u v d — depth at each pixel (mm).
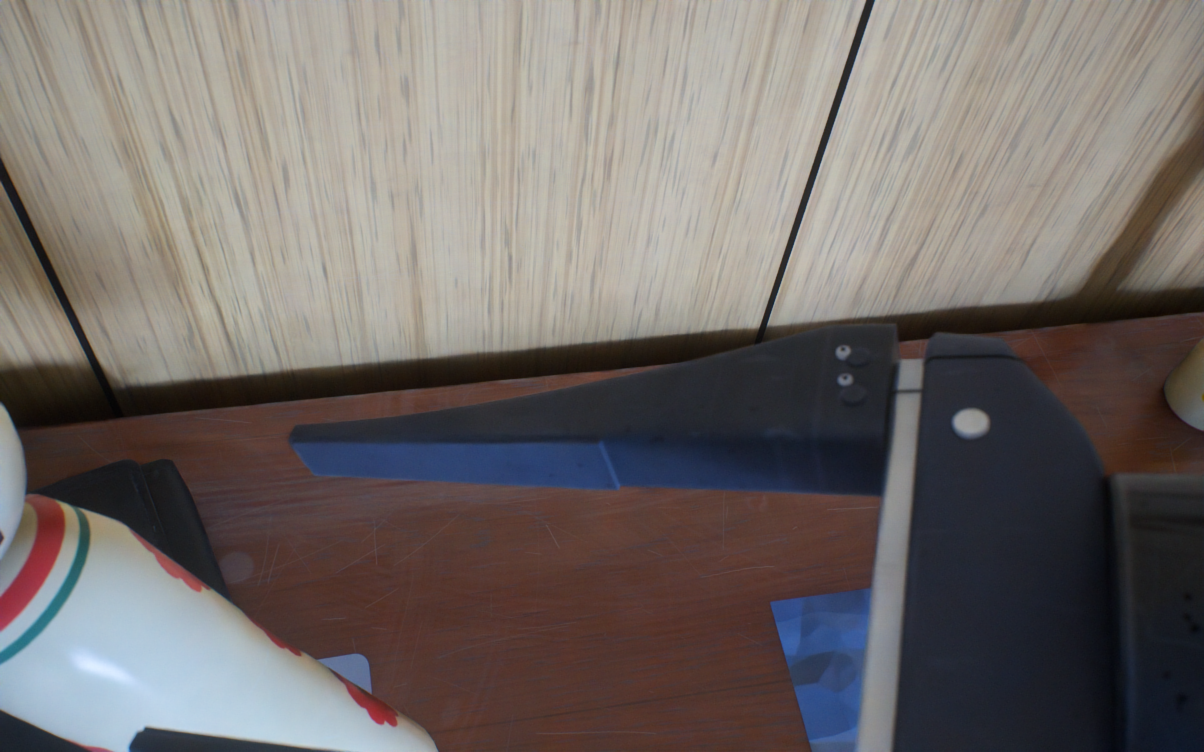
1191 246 578
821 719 454
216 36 376
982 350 194
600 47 407
